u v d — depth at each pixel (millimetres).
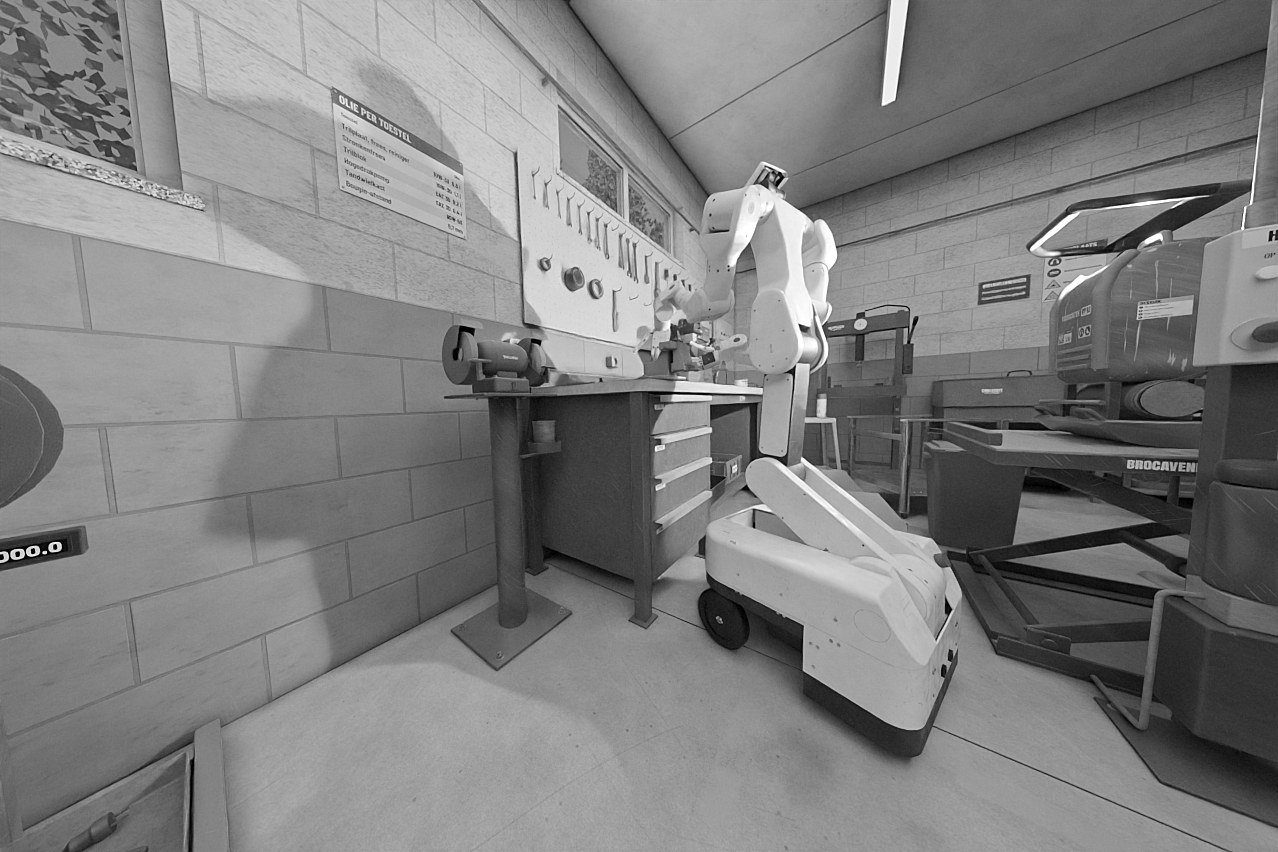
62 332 664
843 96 2352
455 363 1026
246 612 875
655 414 1208
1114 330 967
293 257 933
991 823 614
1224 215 2228
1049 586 1347
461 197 1317
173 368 773
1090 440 1072
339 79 1006
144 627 749
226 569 845
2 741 570
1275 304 616
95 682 702
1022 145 2733
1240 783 659
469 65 1336
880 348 3391
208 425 817
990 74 2220
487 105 1403
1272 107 647
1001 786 671
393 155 1123
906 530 1703
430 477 1248
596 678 964
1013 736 768
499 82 1447
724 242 950
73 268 672
